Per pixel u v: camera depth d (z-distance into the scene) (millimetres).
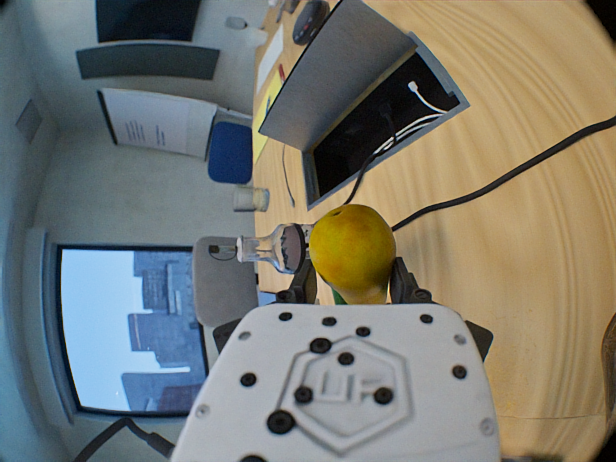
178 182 1704
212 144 1204
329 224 129
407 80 251
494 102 104
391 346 60
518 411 66
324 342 67
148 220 1515
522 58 61
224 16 815
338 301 254
